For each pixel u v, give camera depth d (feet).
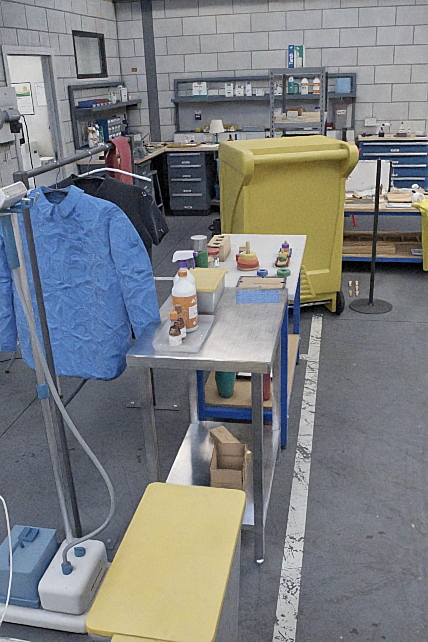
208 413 10.008
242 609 7.034
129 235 7.193
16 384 12.482
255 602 7.121
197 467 8.557
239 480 7.762
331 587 7.281
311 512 8.546
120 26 25.874
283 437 9.916
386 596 7.115
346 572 7.491
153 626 4.076
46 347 7.043
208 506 5.204
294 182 13.631
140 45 26.033
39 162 26.485
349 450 9.893
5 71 17.363
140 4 25.376
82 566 6.887
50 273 7.538
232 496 5.314
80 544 7.218
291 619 6.872
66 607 6.677
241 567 7.643
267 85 25.713
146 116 27.189
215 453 8.252
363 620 6.815
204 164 25.197
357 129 25.721
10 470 9.732
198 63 25.882
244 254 9.912
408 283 17.266
